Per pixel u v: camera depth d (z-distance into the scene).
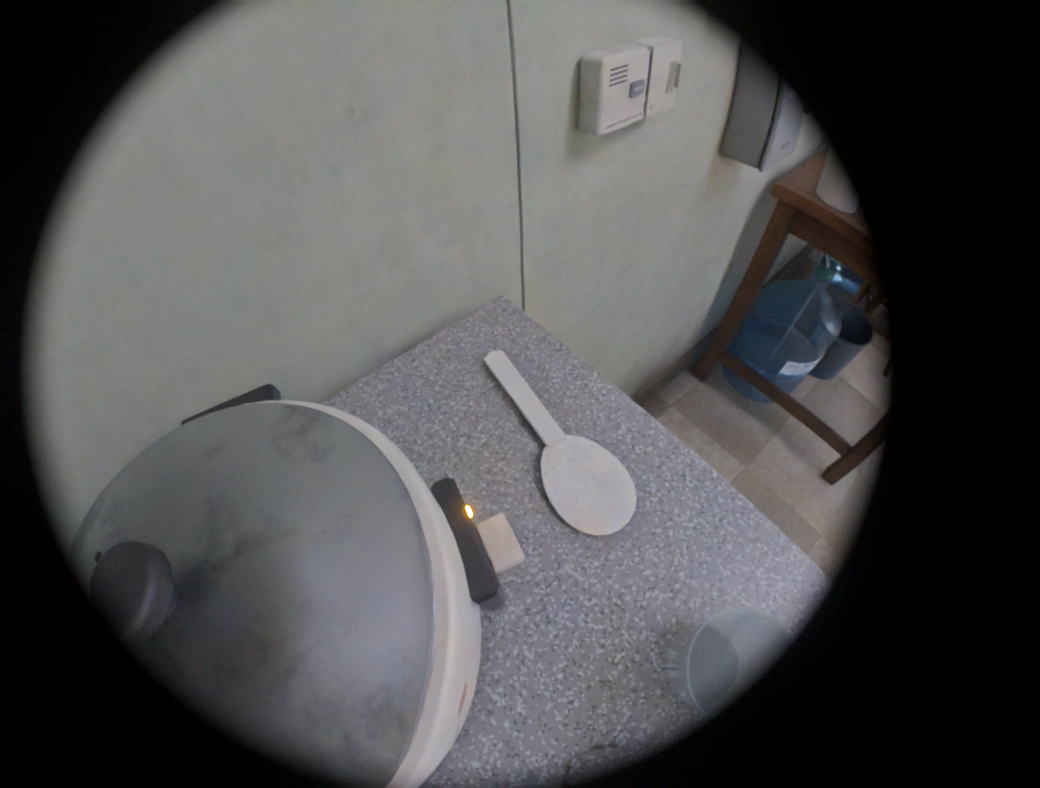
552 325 0.641
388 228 0.356
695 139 0.541
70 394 0.271
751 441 1.164
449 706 0.127
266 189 0.275
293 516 0.155
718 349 1.191
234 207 0.270
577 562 0.276
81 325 0.250
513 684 0.235
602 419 0.344
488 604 0.199
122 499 0.176
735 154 0.576
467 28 0.276
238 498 0.161
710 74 0.464
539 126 0.376
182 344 0.309
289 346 0.375
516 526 0.300
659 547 0.272
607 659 0.234
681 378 1.352
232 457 0.179
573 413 0.352
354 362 0.439
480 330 0.434
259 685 0.115
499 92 0.328
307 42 0.227
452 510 0.209
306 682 0.118
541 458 0.331
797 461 1.093
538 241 0.488
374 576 0.144
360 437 0.190
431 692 0.127
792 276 1.557
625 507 0.287
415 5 0.246
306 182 0.289
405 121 0.301
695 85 0.462
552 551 0.284
